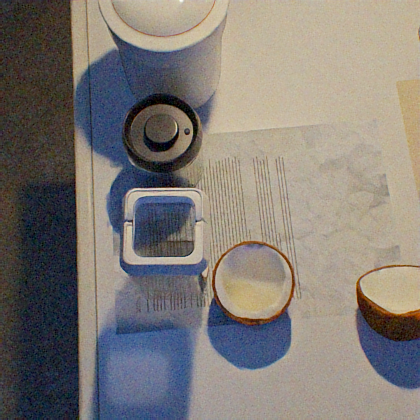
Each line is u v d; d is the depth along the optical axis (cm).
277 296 84.6
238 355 87.1
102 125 98.3
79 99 99.6
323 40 102.5
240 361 86.9
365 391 85.5
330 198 94.1
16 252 183.4
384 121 97.9
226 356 87.1
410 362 86.6
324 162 95.9
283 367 86.6
